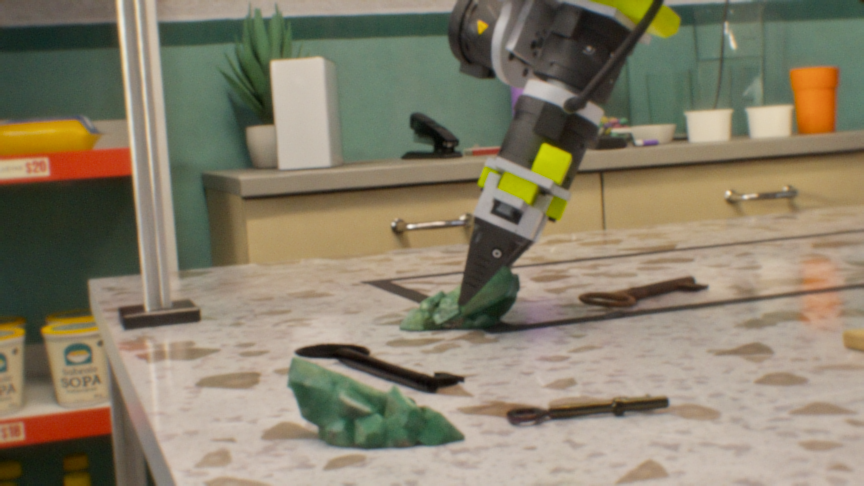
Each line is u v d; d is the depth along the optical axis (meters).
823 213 1.526
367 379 0.676
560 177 0.762
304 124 1.581
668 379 0.627
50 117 1.819
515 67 0.853
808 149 1.704
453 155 1.720
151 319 0.919
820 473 0.451
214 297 1.077
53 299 1.842
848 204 1.755
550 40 0.818
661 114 2.129
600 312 0.858
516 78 0.859
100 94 1.839
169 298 0.942
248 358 0.764
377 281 1.115
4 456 1.838
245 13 1.896
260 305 1.006
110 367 1.267
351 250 1.535
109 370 1.267
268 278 1.198
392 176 1.523
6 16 1.790
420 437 0.525
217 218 1.777
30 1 1.798
